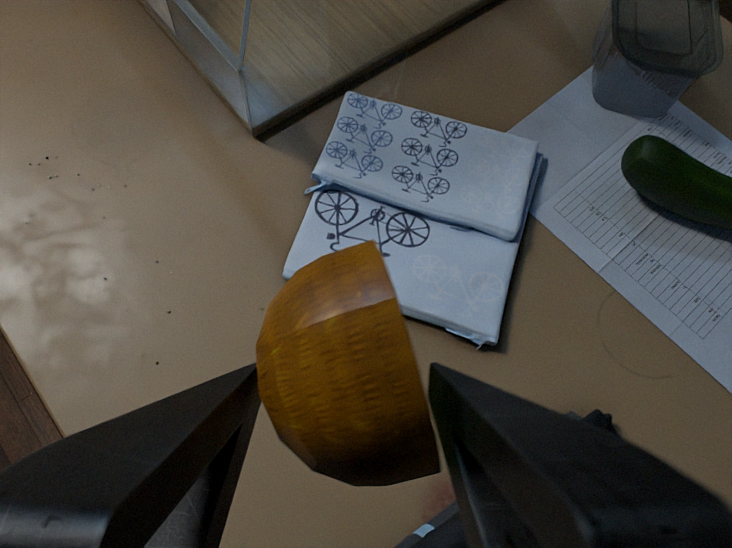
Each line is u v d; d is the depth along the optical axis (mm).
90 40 569
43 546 66
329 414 112
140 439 91
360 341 111
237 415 123
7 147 515
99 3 589
